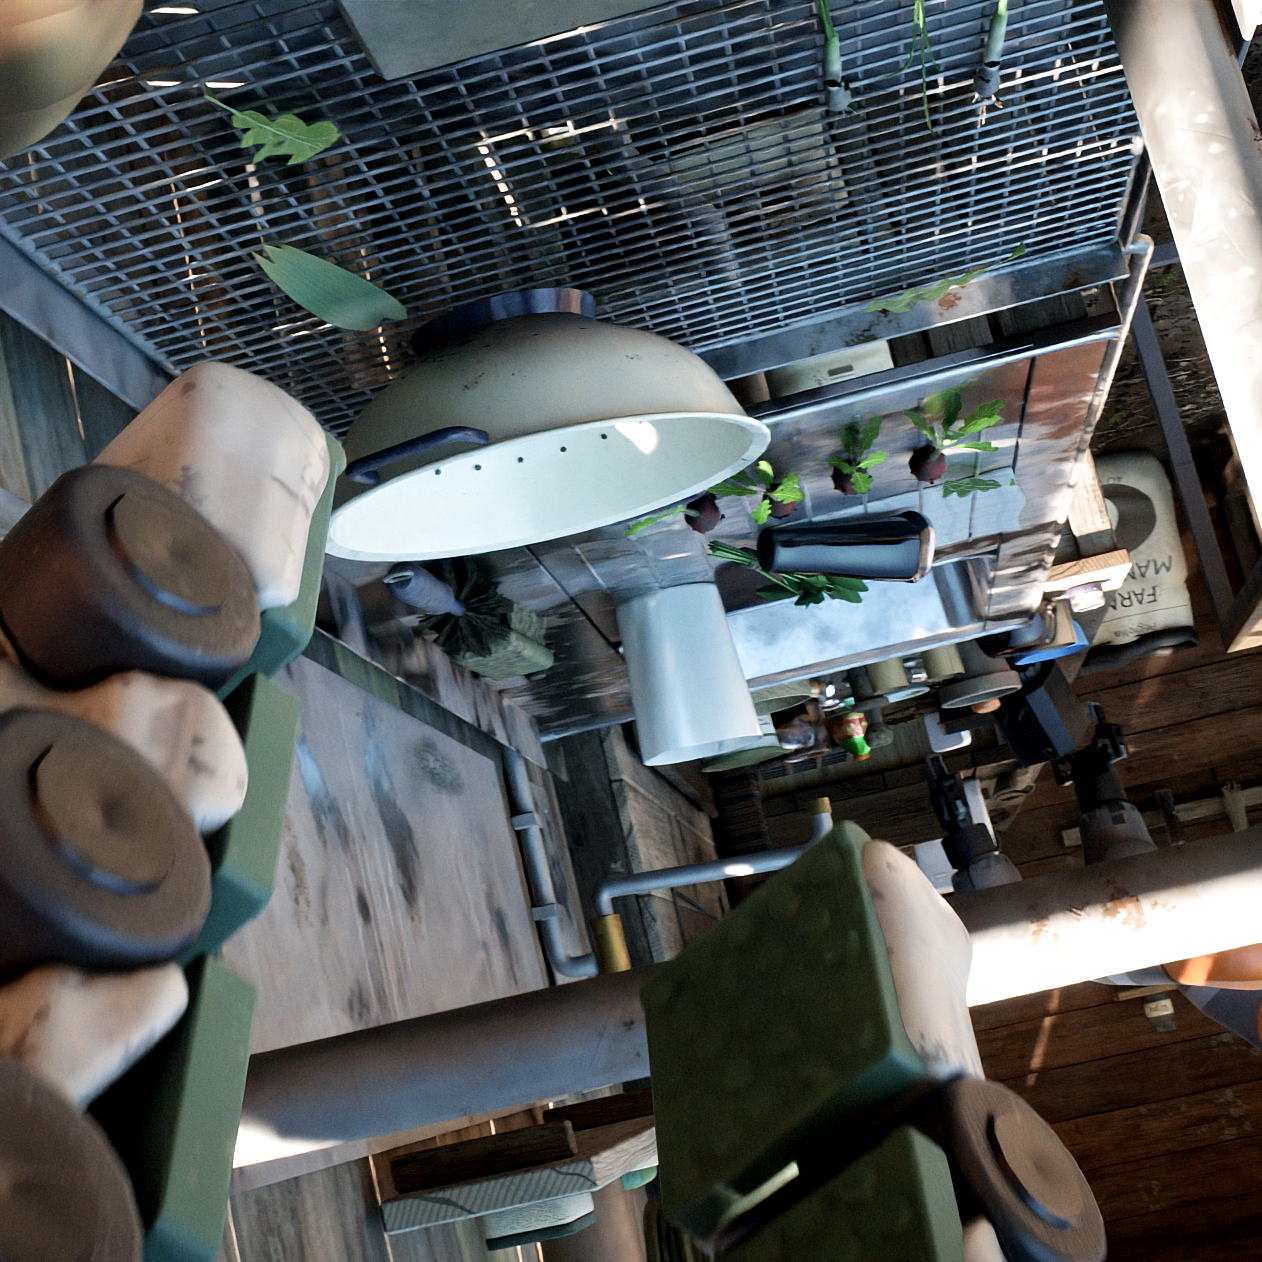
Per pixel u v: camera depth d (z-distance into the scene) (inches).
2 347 53.83
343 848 73.27
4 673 5.49
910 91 98.13
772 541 83.67
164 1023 4.66
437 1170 68.11
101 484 5.71
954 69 49.50
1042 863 276.43
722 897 181.34
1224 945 18.22
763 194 150.26
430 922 83.94
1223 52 19.35
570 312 57.75
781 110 49.78
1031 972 18.30
